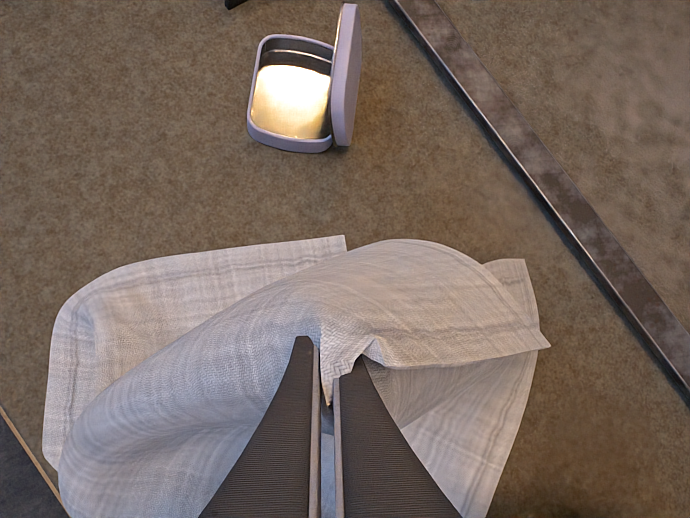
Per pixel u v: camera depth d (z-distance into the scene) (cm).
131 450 21.0
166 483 23.2
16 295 25.8
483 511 27.2
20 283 25.9
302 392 10.2
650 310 29.6
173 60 29.2
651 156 32.9
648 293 29.8
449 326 15.9
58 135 27.5
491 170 31.0
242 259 27.7
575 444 28.8
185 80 29.1
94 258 26.7
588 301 30.5
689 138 33.6
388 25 31.6
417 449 27.3
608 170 32.2
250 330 13.9
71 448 20.7
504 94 30.7
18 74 27.7
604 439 29.1
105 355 23.8
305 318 12.0
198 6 30.0
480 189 30.7
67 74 28.1
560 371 29.4
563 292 30.3
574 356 29.7
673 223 32.3
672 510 29.0
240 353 13.9
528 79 32.5
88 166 27.4
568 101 32.7
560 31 33.5
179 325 26.4
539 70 32.7
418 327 14.2
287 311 13.0
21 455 70.9
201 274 27.2
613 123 32.9
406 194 29.9
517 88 32.3
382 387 13.7
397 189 29.9
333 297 13.1
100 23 28.9
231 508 8.1
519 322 20.0
